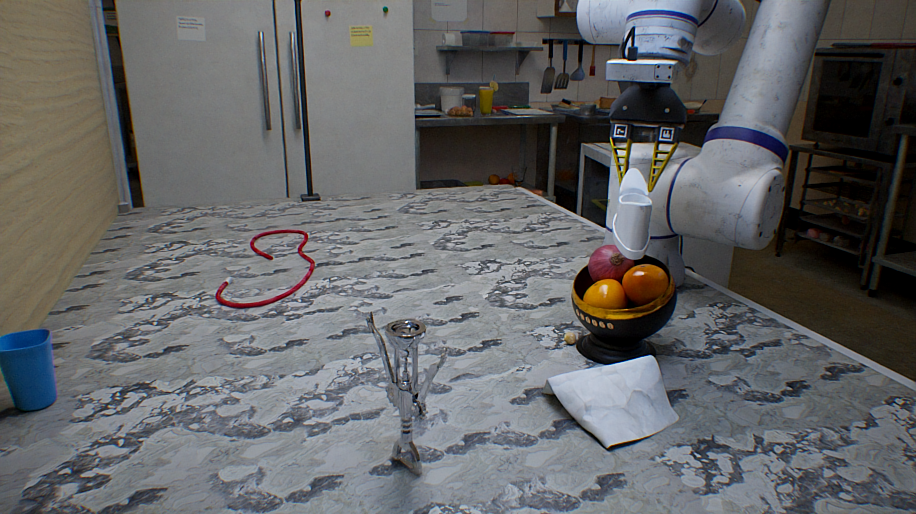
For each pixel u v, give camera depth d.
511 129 3.938
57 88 1.377
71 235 1.381
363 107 2.862
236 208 1.974
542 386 0.948
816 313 3.113
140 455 0.774
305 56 2.715
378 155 2.951
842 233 3.731
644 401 0.845
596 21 1.055
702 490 0.724
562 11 3.592
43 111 1.265
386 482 0.733
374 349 1.058
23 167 1.121
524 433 0.831
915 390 0.949
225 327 1.134
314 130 2.820
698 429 0.843
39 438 0.803
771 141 1.184
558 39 3.857
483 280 1.381
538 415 0.872
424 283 1.359
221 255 1.526
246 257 1.514
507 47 3.546
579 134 3.474
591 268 1.049
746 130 1.190
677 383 0.960
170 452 0.781
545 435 0.827
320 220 1.846
